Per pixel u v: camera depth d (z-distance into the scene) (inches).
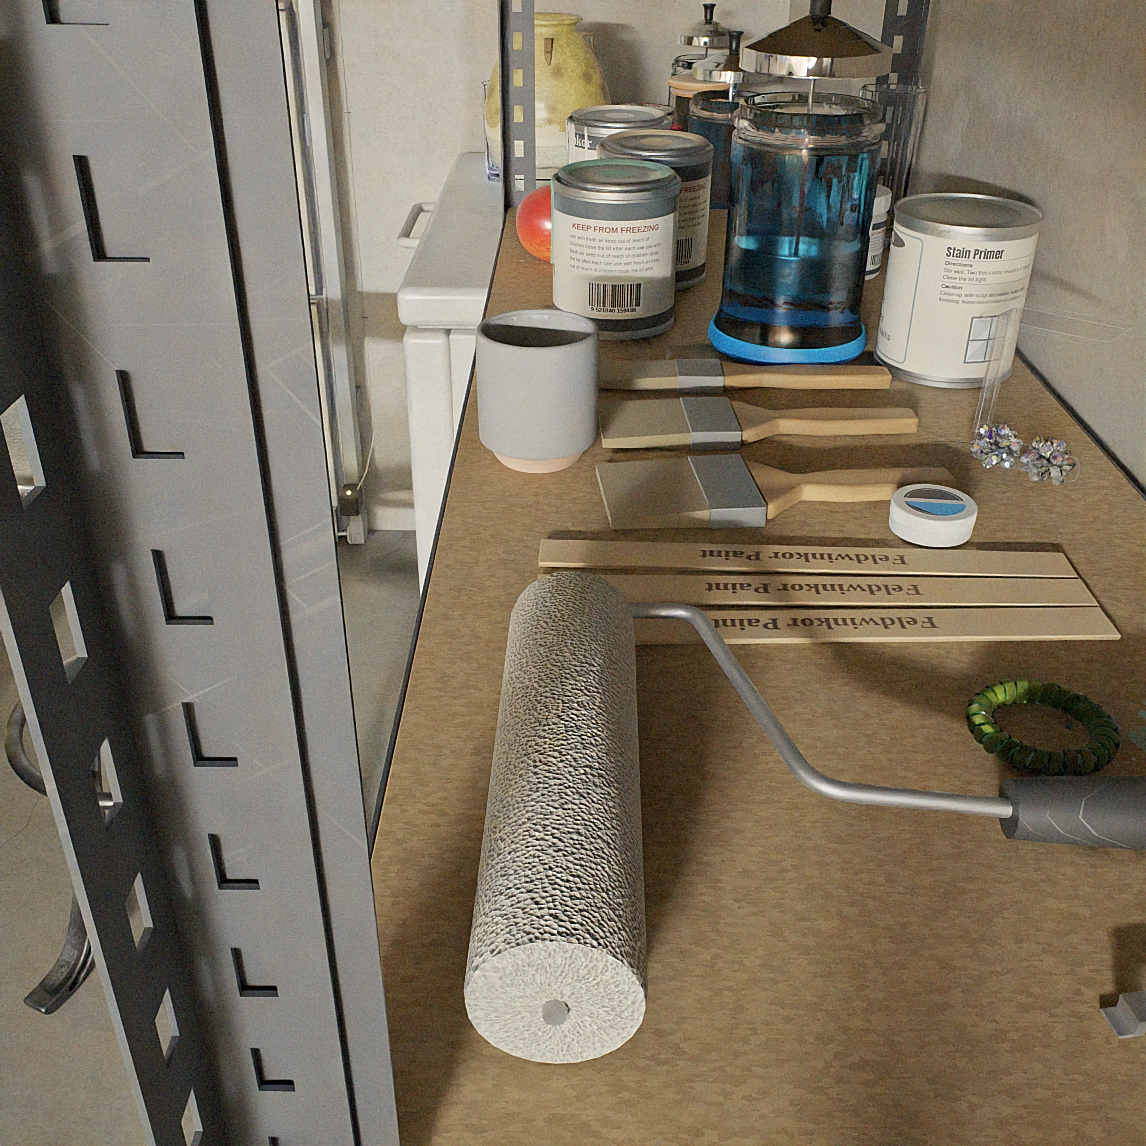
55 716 8.79
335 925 11.76
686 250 43.84
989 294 34.67
